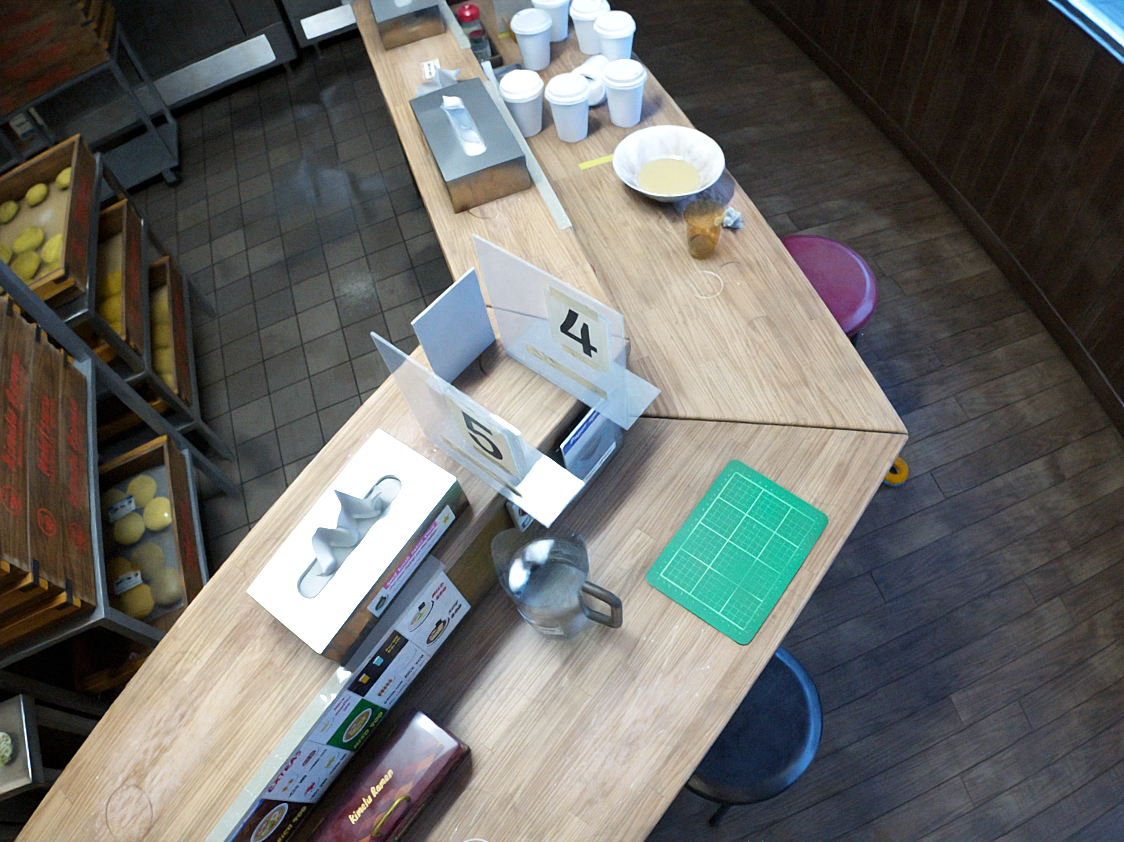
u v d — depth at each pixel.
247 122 2.900
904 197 2.500
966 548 1.980
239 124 2.901
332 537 0.792
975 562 1.963
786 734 1.233
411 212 2.572
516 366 0.958
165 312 2.053
